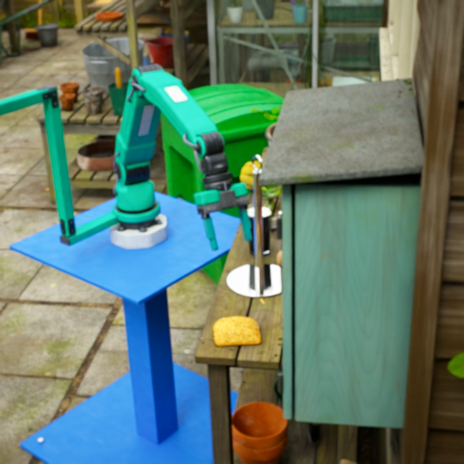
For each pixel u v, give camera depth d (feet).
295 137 3.893
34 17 29.279
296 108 4.320
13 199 15.045
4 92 21.610
